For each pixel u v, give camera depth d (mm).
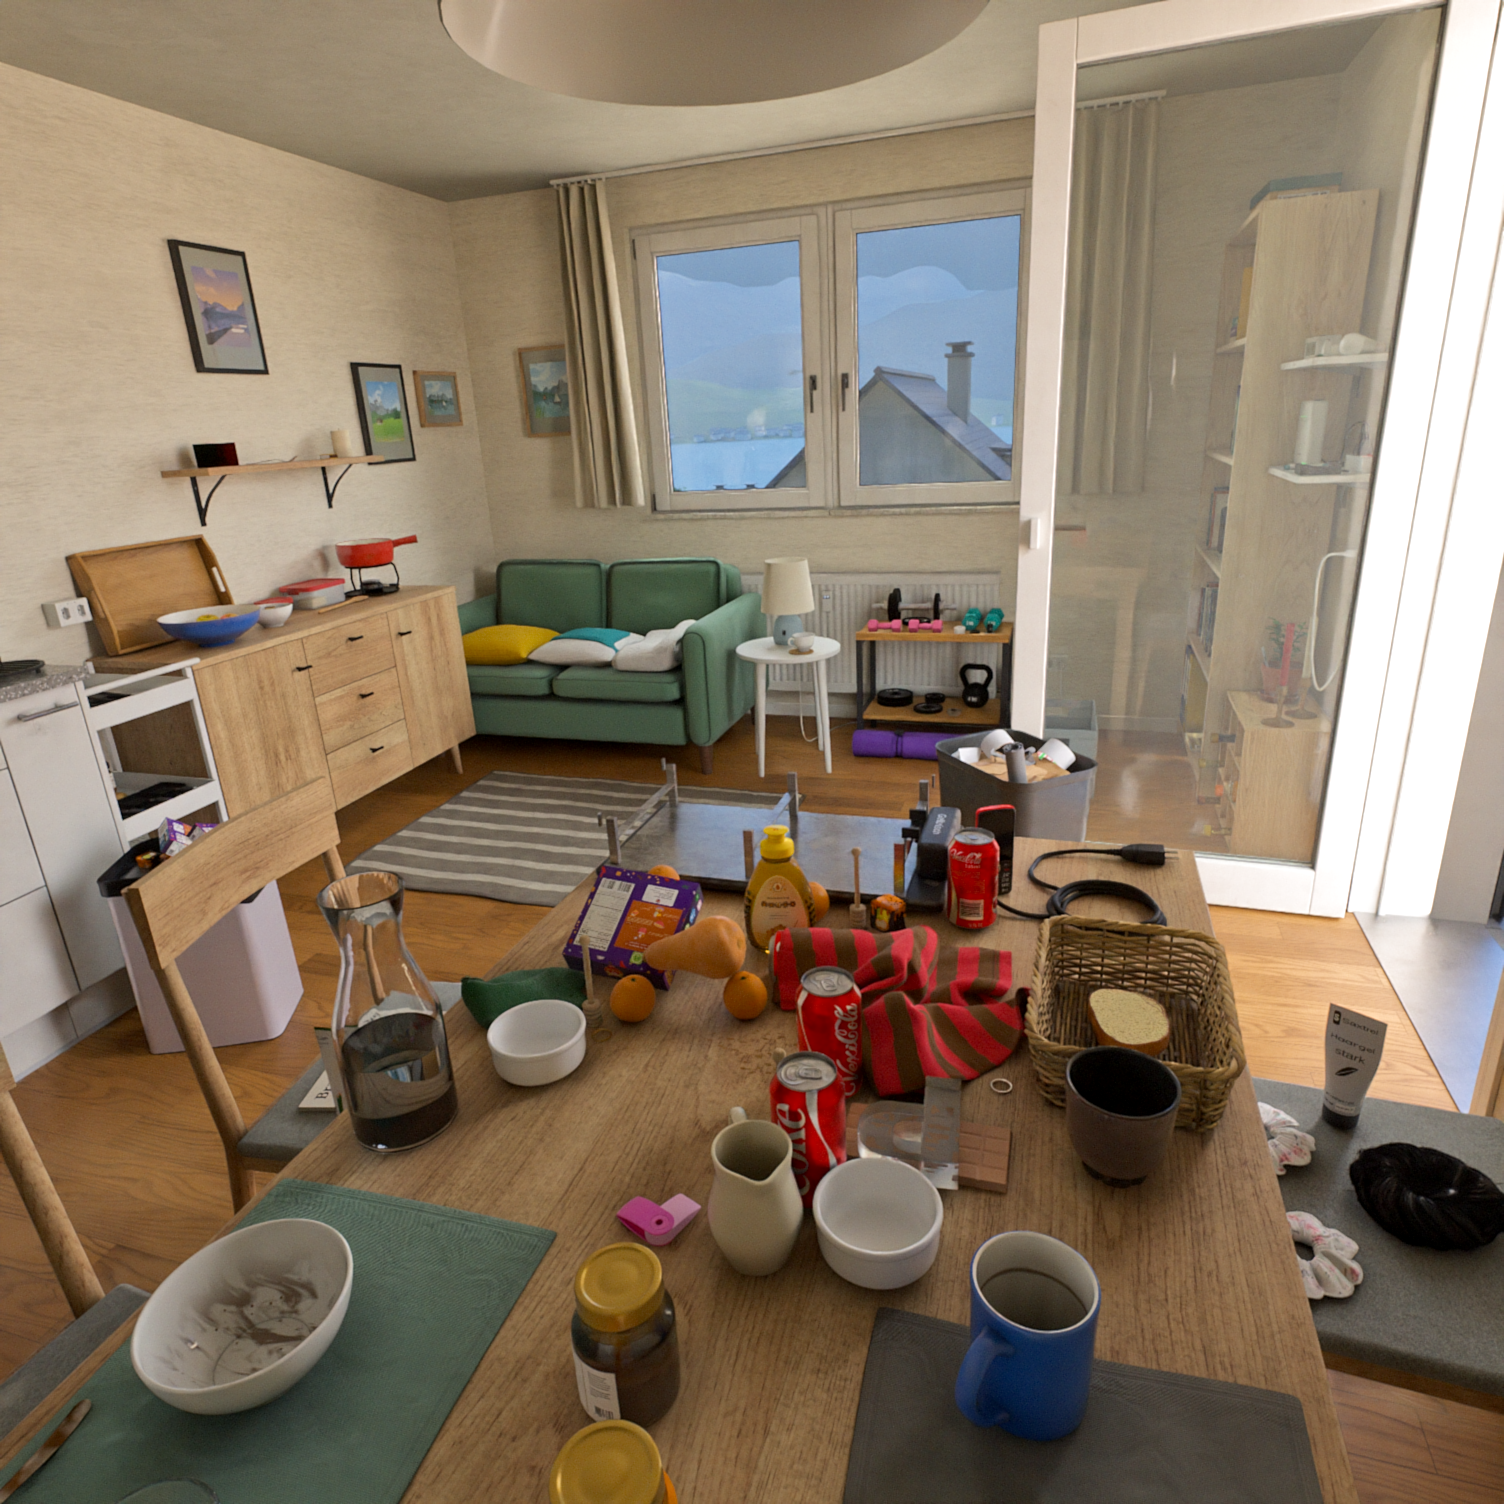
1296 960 2448
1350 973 2381
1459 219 2057
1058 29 2190
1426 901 2588
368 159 3665
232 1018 2321
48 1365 1027
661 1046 1022
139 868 2287
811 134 3663
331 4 2353
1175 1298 704
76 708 2276
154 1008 2285
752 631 4219
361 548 3672
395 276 4107
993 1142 852
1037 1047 877
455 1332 706
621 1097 948
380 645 3523
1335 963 2426
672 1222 780
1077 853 1406
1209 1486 580
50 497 2774
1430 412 2253
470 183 4097
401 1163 878
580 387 4379
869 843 1415
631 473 4430
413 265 4213
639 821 3519
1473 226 2104
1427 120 2038
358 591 3853
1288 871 2617
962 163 3723
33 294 2698
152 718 2887
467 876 3156
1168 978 1051
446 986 1693
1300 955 2469
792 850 1145
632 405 4449
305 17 2417
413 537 3815
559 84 732
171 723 2869
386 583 3784
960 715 4040
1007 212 3764
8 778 2137
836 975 920
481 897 3024
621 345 4258
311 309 3671
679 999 1104
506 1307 724
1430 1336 975
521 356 4510
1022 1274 656
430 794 3921
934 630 3961
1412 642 2400
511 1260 765
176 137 3092
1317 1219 1119
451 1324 713
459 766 4126
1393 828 2545
